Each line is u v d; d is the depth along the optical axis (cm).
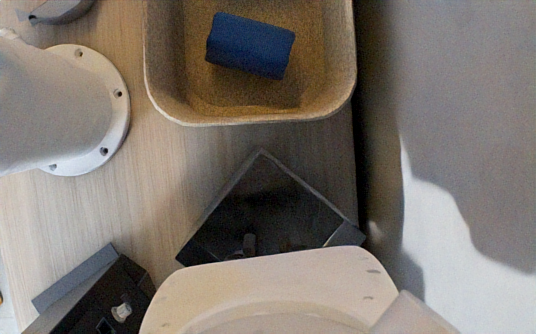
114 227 39.3
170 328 12.5
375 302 12.5
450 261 22.6
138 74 37.8
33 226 39.1
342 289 13.6
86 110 31.0
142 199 39.1
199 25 36.9
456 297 22.0
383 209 35.2
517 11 14.4
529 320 15.1
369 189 39.2
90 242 39.4
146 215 39.2
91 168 37.6
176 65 36.7
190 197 39.1
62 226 39.2
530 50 14.0
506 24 15.3
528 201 15.1
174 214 39.3
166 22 33.3
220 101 37.7
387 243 34.7
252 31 32.9
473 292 20.0
